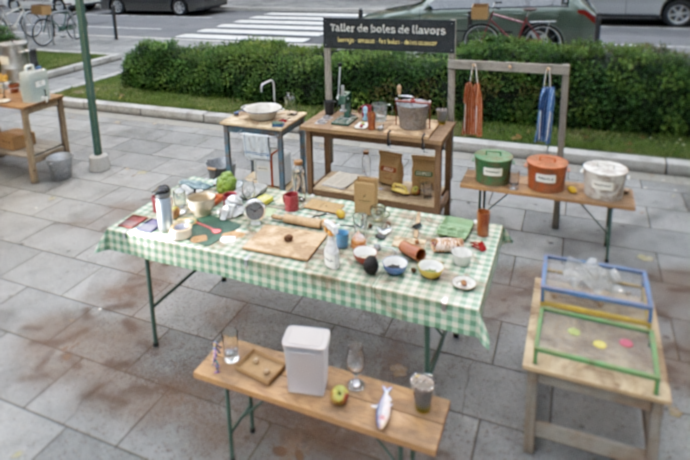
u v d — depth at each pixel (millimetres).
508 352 3228
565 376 2418
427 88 7060
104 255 4410
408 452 2621
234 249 3004
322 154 6351
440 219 3246
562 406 2846
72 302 3834
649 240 4343
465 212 4891
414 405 2304
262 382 2448
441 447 2641
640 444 2620
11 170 6212
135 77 9117
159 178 5851
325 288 2746
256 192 3623
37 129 7624
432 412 2267
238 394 2997
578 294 2701
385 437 2174
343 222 3252
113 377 3149
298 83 7809
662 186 5252
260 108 5245
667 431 2682
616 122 6349
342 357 3236
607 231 4174
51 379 3149
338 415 2269
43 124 7835
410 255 2824
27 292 3966
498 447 2630
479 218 3021
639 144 5987
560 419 2770
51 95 6048
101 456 2658
